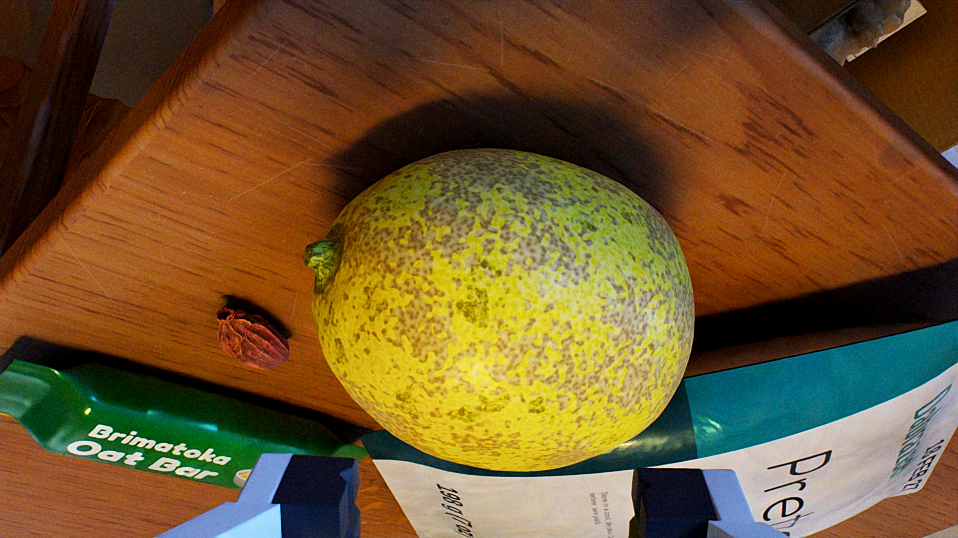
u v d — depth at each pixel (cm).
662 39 22.5
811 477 33.7
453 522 36.3
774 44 23.1
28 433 30.5
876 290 32.8
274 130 23.3
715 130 25.3
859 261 31.2
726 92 24.2
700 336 33.8
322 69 21.9
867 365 30.7
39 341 29.1
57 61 42.8
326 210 25.9
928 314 34.6
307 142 23.7
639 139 25.2
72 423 29.2
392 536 45.3
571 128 24.5
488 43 21.9
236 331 28.1
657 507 14.1
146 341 29.8
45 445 30.2
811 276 31.6
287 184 24.9
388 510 42.7
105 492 37.8
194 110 22.4
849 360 30.6
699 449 31.3
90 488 37.4
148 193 24.5
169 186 24.4
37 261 26.1
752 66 23.5
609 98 23.8
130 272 27.0
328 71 22.0
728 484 14.6
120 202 24.6
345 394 34.0
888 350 30.5
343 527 14.4
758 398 30.9
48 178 42.1
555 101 23.7
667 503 14.2
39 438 30.2
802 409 31.0
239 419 32.0
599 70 23.0
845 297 32.9
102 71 63.7
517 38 21.9
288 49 21.3
